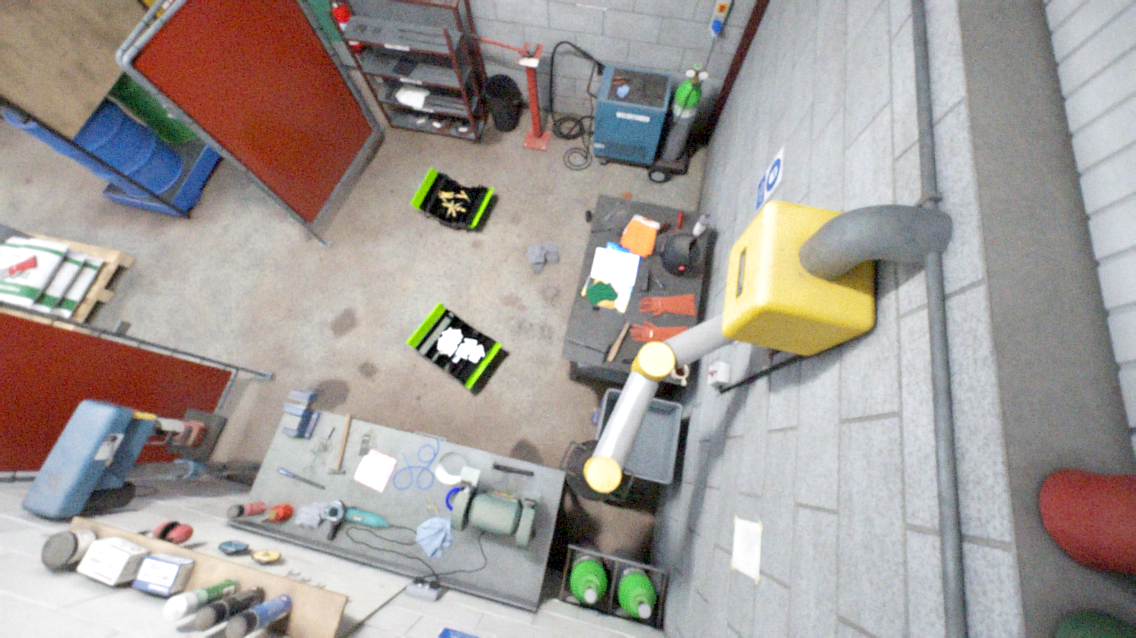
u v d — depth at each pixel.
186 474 2.383
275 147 3.051
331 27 4.224
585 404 3.378
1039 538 0.643
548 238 3.883
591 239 2.857
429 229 3.947
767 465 1.498
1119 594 0.617
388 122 4.293
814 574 1.105
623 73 3.468
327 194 3.671
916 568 0.803
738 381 1.964
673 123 3.492
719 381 2.114
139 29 2.173
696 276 2.748
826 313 1.065
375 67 3.725
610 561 2.949
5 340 1.929
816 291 1.082
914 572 0.805
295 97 3.068
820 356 1.301
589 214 3.100
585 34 3.501
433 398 3.424
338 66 3.321
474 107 3.964
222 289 3.796
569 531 3.079
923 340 0.904
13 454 2.040
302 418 2.411
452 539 2.259
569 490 3.170
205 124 2.560
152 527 1.997
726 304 1.363
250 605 1.360
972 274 0.816
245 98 2.733
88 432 1.856
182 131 4.017
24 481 2.095
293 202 3.362
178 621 1.321
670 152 3.862
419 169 4.175
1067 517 0.617
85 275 3.611
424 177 4.142
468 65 3.687
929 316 0.868
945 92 0.997
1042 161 0.866
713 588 1.747
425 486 2.367
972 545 0.705
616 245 2.834
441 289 3.741
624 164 4.133
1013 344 0.742
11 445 2.025
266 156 3.009
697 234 2.816
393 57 3.759
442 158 4.213
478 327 3.615
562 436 3.301
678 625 2.081
